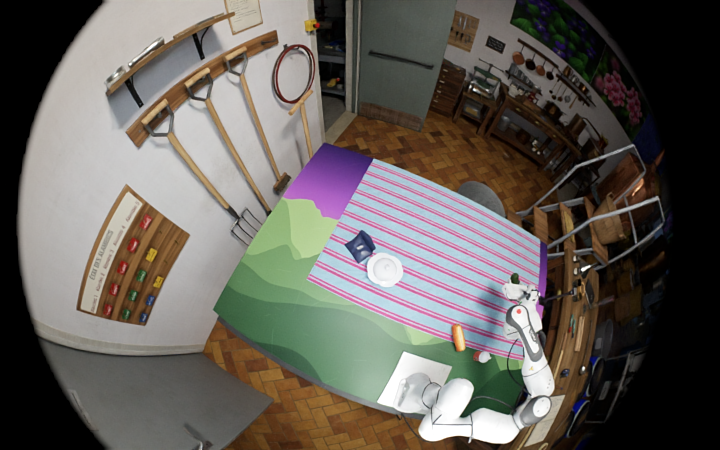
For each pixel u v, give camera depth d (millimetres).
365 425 1134
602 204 708
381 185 1222
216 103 798
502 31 1338
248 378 1304
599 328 708
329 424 1142
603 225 683
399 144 2433
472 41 1784
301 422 1141
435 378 737
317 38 2858
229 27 557
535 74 1541
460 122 2746
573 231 838
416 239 1069
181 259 980
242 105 968
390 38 1541
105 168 375
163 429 281
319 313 909
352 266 1009
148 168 599
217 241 1266
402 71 1865
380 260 962
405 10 1177
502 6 957
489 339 805
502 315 856
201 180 875
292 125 1521
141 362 613
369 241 1013
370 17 1371
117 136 380
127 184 511
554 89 1467
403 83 2002
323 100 2908
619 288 1107
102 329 393
